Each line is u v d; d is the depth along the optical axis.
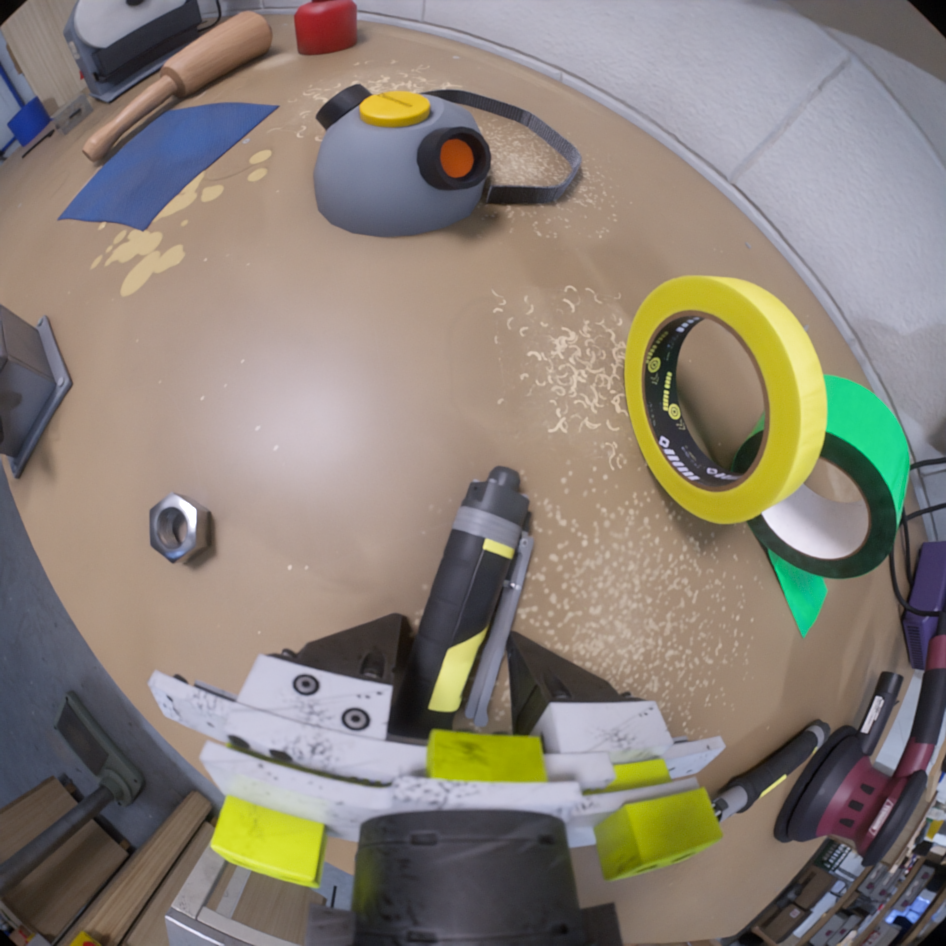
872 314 0.222
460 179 0.172
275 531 0.172
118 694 0.807
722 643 0.197
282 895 0.624
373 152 0.152
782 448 0.109
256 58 0.227
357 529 0.178
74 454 0.156
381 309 0.195
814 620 0.212
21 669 0.690
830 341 0.263
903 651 0.240
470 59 0.257
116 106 0.193
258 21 0.164
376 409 0.187
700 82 0.177
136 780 0.714
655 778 0.090
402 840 0.059
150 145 0.189
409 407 0.190
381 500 0.182
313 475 0.178
